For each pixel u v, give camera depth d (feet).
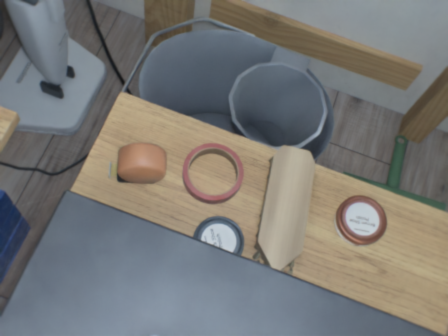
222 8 4.066
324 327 1.889
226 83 4.053
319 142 3.516
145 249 1.926
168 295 1.876
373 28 3.799
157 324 1.838
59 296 1.841
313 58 4.288
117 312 1.840
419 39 3.746
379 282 2.646
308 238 2.692
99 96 4.335
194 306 1.871
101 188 2.681
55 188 4.023
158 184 2.718
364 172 4.320
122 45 4.529
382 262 2.684
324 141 3.439
